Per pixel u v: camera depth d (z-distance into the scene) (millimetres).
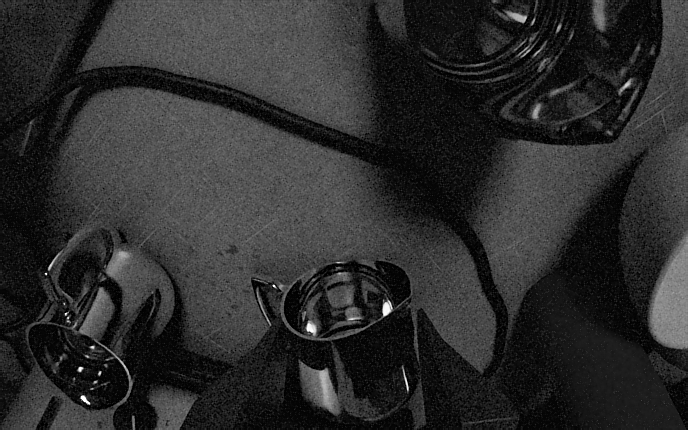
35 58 135
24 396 182
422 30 140
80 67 152
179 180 187
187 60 152
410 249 208
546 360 193
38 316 158
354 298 228
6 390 348
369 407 176
